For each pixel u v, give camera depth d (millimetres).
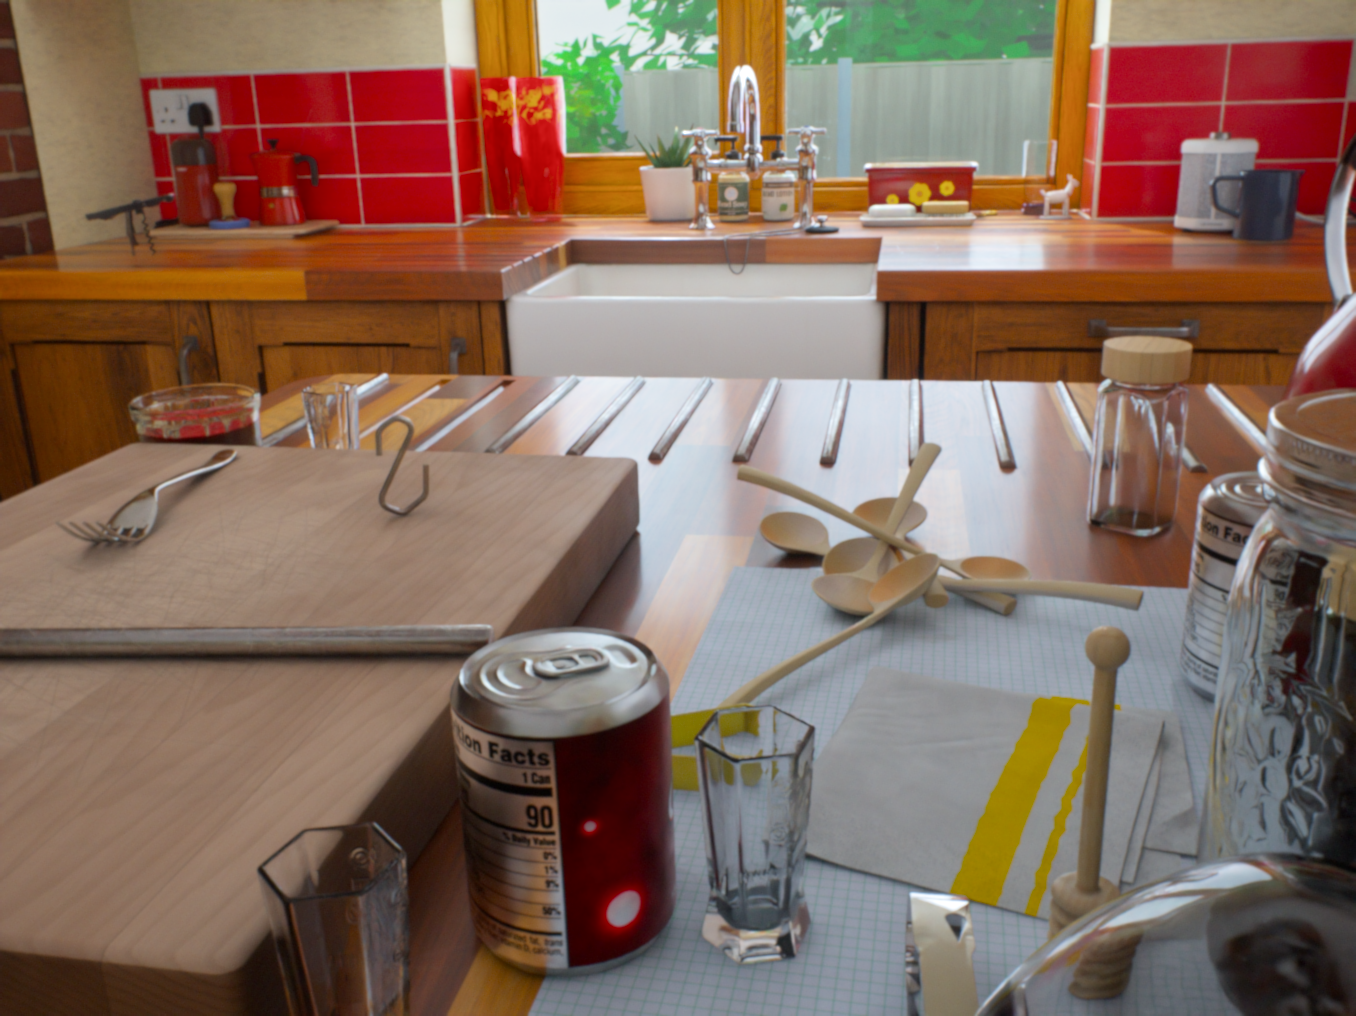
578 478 727
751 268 2298
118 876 364
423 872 439
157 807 399
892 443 945
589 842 367
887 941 397
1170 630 613
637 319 1930
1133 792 468
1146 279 1769
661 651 607
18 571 606
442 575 586
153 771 421
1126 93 2300
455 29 2544
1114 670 352
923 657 592
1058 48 2487
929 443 745
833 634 619
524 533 639
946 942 350
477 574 586
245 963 330
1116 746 499
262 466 768
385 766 421
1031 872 425
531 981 384
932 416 1019
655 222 2561
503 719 358
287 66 2559
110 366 2134
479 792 371
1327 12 2210
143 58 2606
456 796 479
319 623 536
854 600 651
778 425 1004
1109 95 2306
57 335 2123
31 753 435
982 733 513
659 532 769
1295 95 2254
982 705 530
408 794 432
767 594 670
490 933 387
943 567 672
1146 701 544
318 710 460
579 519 657
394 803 421
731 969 386
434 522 659
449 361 1976
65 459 2208
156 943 335
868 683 549
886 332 2041
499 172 2744
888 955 390
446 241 2330
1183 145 2132
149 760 428
